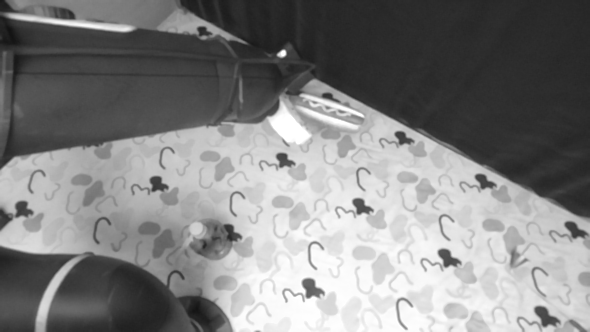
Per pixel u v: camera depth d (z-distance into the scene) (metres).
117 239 0.800
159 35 0.272
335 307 0.746
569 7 0.491
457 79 0.720
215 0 0.967
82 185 0.852
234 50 0.321
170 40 0.275
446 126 0.847
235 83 0.319
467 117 0.783
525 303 0.752
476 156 0.871
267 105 0.387
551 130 0.685
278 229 0.813
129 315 0.408
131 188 0.850
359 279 0.769
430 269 0.779
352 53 0.827
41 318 0.384
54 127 0.212
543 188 0.824
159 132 0.289
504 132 0.754
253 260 0.784
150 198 0.840
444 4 0.593
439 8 0.605
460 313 0.743
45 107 0.202
